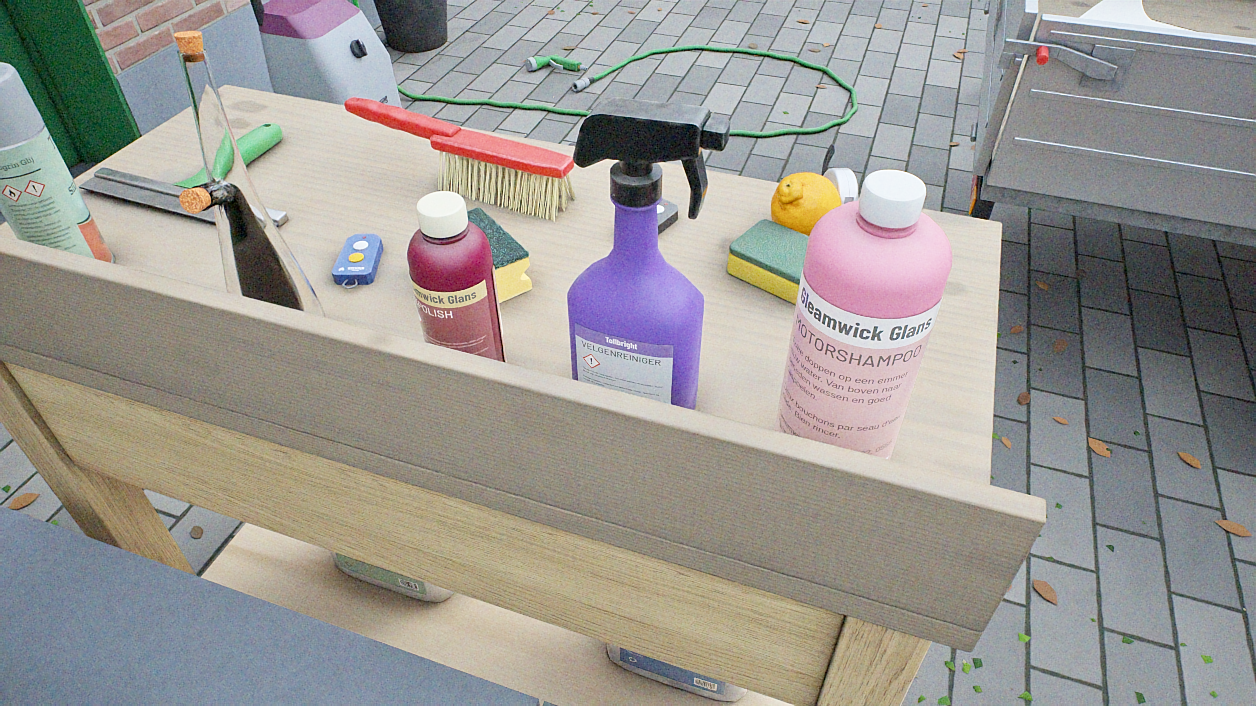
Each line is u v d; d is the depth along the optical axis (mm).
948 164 2529
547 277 815
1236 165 1391
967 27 3304
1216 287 2086
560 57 3027
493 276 633
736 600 666
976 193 1634
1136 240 2236
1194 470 1658
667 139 507
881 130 2686
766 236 810
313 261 835
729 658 728
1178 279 2111
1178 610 1433
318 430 656
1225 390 1821
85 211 790
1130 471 1656
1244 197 1419
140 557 944
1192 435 1726
